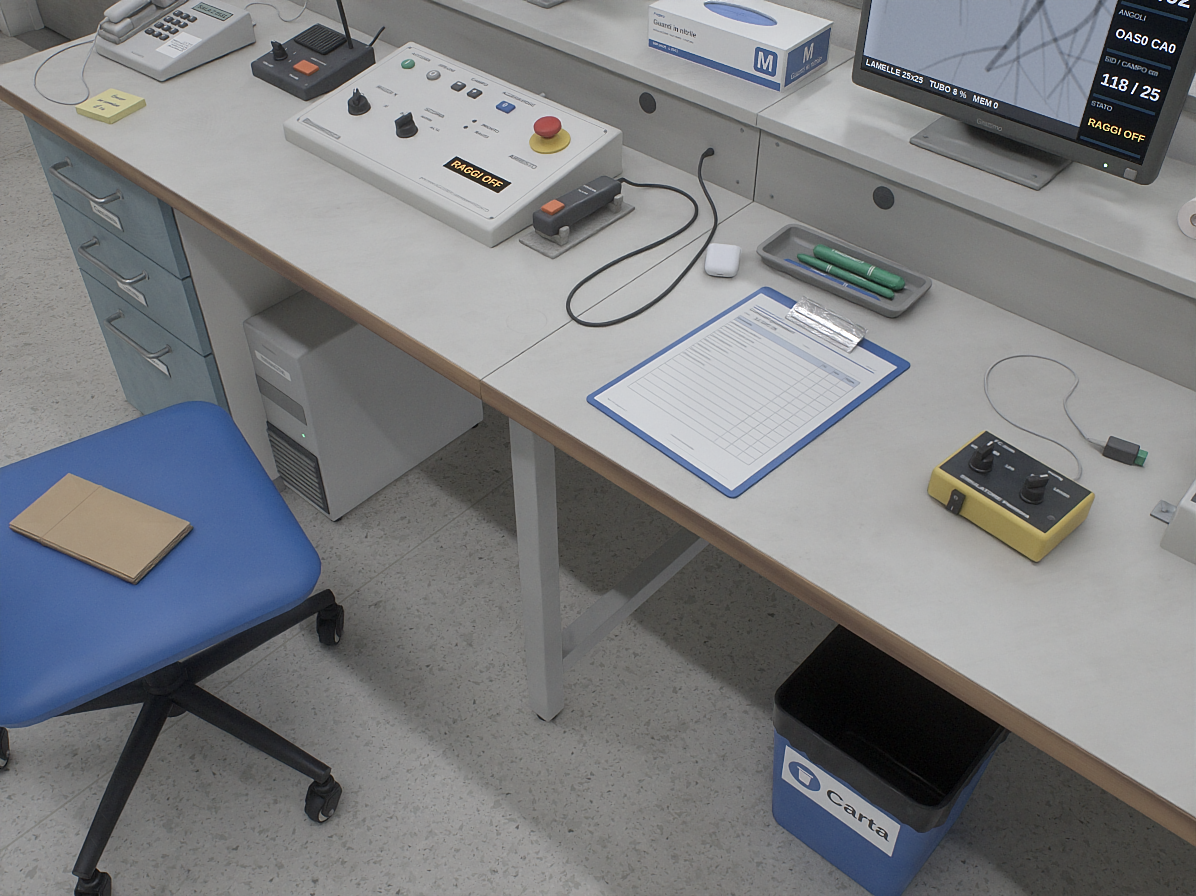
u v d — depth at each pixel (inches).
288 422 83.76
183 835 69.58
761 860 68.31
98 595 59.22
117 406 98.53
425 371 87.79
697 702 76.44
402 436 89.28
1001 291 57.48
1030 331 56.59
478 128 67.51
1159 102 50.60
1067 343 55.89
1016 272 56.36
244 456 66.92
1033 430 51.30
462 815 70.49
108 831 65.16
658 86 65.33
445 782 72.15
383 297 58.82
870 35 58.50
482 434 95.81
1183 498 44.73
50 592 59.38
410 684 77.55
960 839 69.25
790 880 67.40
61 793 71.66
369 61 76.90
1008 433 51.16
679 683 77.55
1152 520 47.26
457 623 81.32
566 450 51.91
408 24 78.45
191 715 75.80
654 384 53.46
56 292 110.80
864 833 63.11
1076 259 53.84
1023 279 56.29
